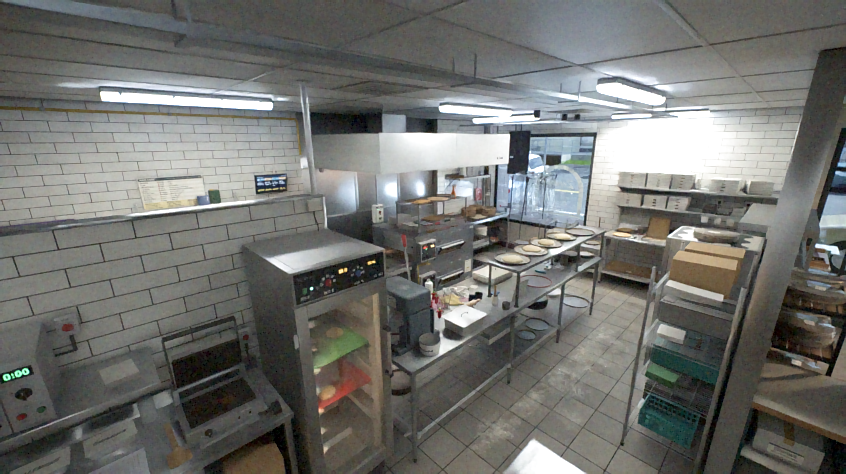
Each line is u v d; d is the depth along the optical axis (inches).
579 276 258.87
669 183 214.03
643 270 234.40
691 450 113.73
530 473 67.88
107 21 32.40
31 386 56.87
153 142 156.55
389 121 218.38
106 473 68.37
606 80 94.16
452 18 48.03
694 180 211.60
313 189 104.64
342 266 78.47
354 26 51.16
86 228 70.64
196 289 86.61
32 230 65.39
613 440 117.69
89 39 56.81
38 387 57.47
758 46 63.55
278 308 79.49
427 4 42.84
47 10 29.80
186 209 82.89
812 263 165.35
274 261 77.39
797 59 74.14
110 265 74.35
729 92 126.10
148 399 83.12
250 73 86.04
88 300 72.99
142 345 81.08
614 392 140.00
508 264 136.16
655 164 232.26
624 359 160.94
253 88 110.12
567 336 180.03
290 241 92.77
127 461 70.91
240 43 40.06
